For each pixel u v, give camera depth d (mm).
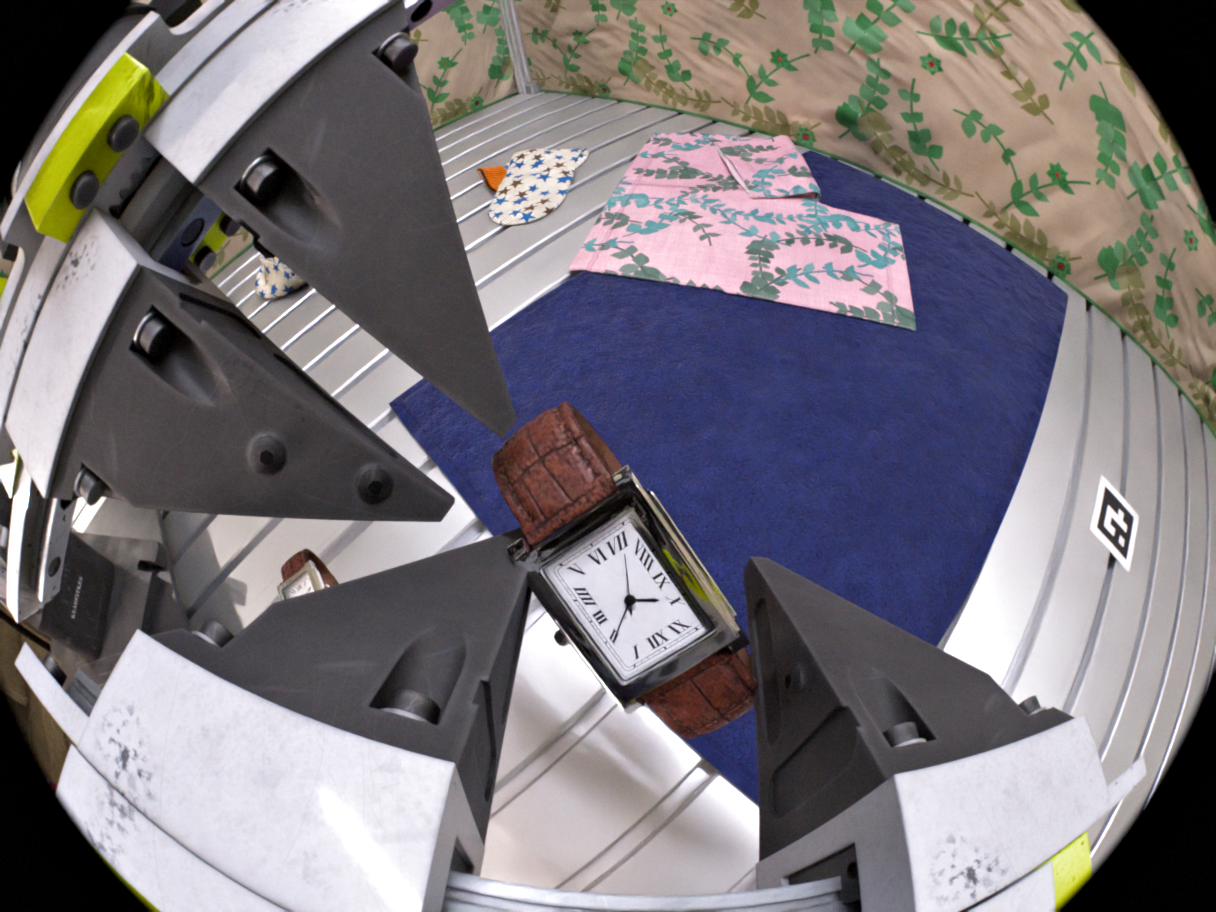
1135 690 128
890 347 288
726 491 249
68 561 174
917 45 278
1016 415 247
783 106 450
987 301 306
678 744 188
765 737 73
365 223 61
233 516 282
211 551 268
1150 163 140
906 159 389
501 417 82
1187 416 211
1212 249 107
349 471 71
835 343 295
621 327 322
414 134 60
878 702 56
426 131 60
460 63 591
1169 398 227
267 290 424
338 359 352
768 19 367
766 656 83
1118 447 220
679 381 291
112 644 191
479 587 73
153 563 229
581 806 176
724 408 277
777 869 51
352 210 59
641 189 429
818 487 243
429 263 68
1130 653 144
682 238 369
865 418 261
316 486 68
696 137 495
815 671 62
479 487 267
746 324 311
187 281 60
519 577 79
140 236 50
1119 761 107
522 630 86
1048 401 252
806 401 273
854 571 215
